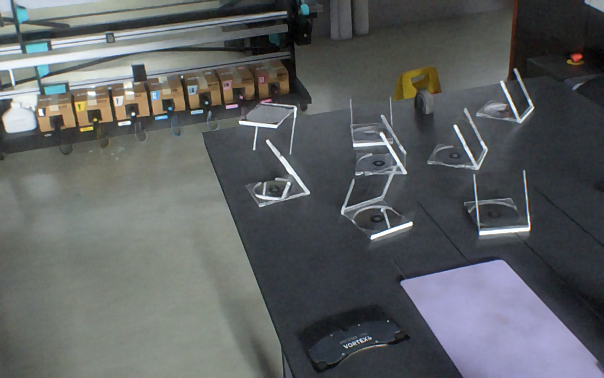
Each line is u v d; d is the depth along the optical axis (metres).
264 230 1.914
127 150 4.568
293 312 1.614
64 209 3.967
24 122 4.573
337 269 1.744
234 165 2.250
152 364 2.864
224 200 3.950
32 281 3.401
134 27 4.866
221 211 3.850
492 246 1.792
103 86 4.754
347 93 5.179
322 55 5.917
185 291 3.260
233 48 5.080
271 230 1.912
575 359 1.439
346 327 1.550
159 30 4.574
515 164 2.151
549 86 2.649
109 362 2.890
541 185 2.036
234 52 6.110
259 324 3.032
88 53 4.465
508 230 1.839
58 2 4.616
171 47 4.588
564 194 1.987
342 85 5.319
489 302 1.603
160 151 4.529
